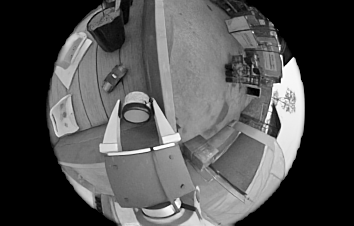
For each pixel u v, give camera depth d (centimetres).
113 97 27.7
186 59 98.5
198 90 125.7
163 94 12.8
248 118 273.0
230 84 178.0
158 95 15.5
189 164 134.8
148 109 12.7
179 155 8.6
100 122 26.5
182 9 58.3
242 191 40.6
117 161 5.6
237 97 231.0
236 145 145.1
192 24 79.5
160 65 11.0
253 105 367.6
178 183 6.3
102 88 23.8
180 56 93.1
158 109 13.1
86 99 20.0
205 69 120.3
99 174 69.7
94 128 24.0
